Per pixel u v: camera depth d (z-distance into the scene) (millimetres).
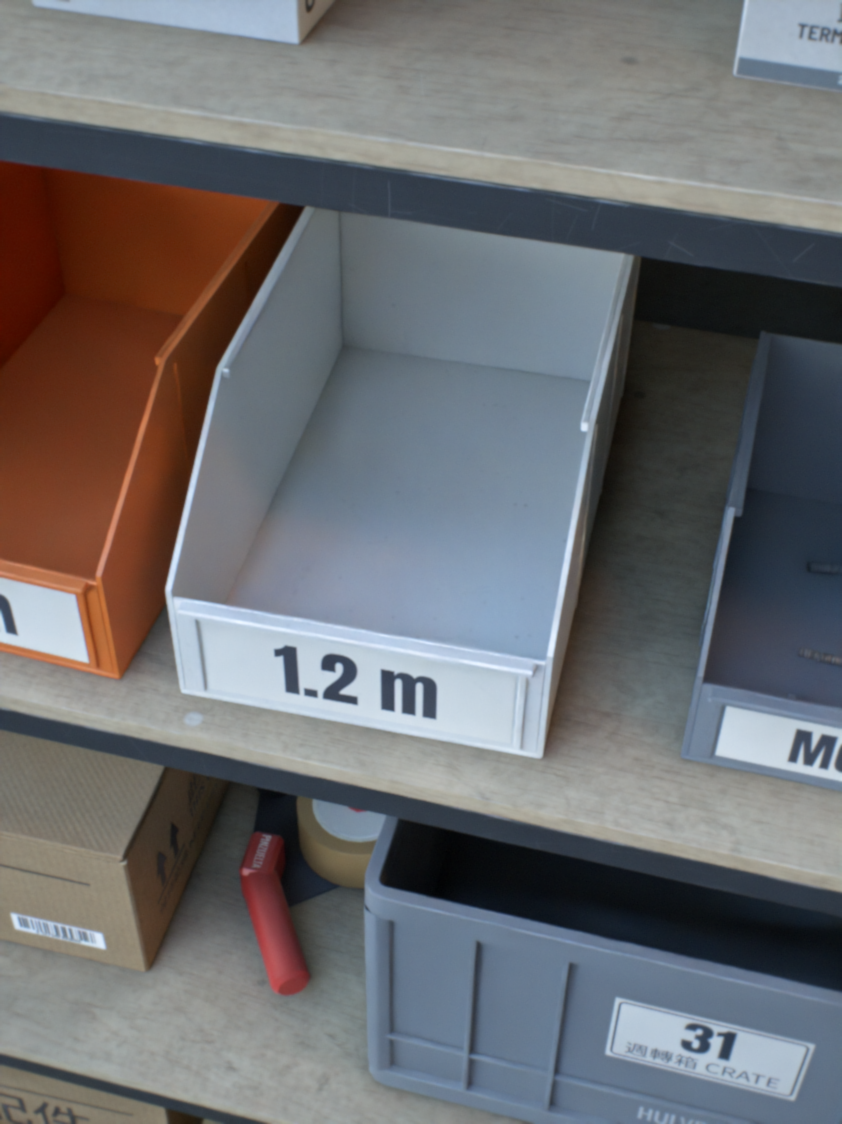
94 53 609
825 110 582
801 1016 949
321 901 1284
